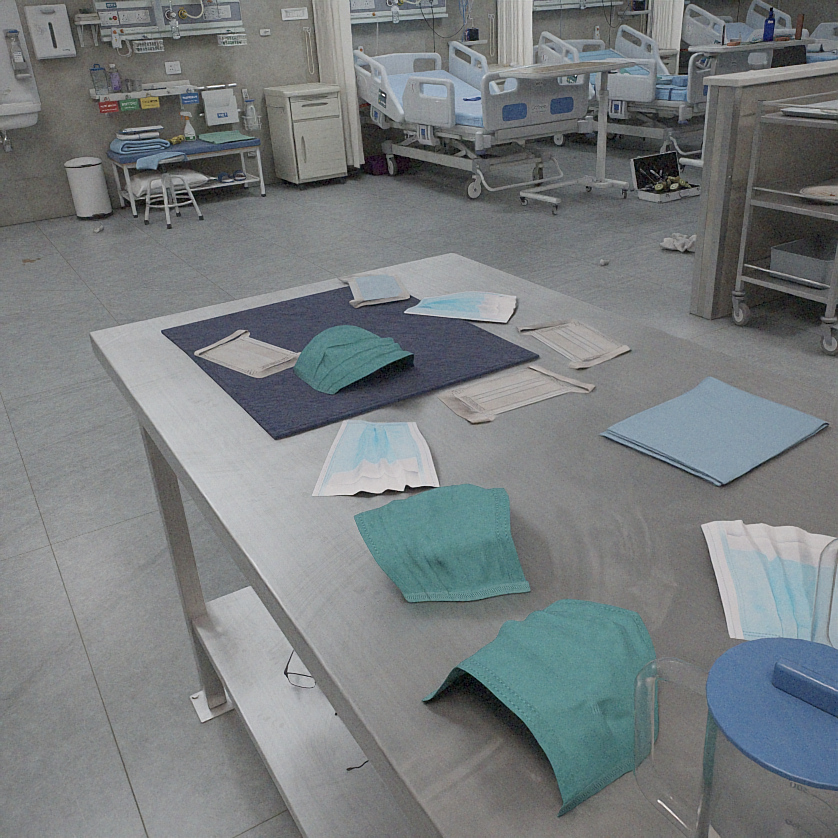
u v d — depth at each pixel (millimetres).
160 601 2105
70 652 1953
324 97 6682
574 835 518
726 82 3233
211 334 1366
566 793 528
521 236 5143
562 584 740
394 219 5750
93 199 6252
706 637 669
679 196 5804
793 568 729
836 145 3672
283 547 816
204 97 6614
